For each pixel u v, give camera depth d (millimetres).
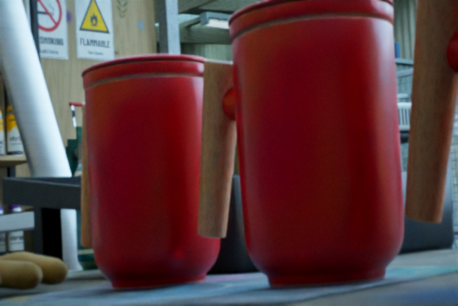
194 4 7416
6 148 4126
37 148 1472
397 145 442
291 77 424
